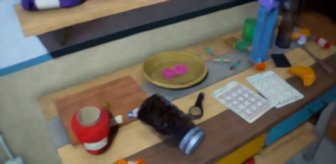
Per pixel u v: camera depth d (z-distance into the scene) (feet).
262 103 3.657
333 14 5.454
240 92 3.840
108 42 3.998
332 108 5.019
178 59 4.402
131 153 3.017
